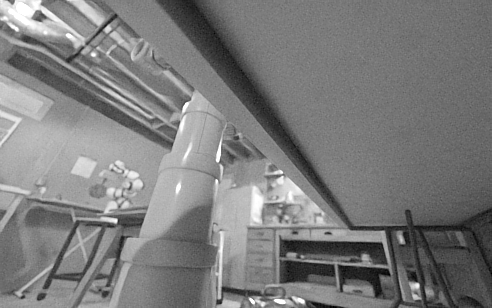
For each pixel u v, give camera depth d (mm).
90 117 2917
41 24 1799
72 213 2308
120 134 3250
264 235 2707
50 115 2526
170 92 2807
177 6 149
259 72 228
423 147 345
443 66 205
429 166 408
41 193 2082
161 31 193
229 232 3230
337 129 316
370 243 2548
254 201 3356
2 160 2110
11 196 1751
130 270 280
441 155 365
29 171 2267
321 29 181
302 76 229
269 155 411
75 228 2066
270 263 2496
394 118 283
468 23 168
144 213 1273
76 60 2203
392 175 461
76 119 2761
